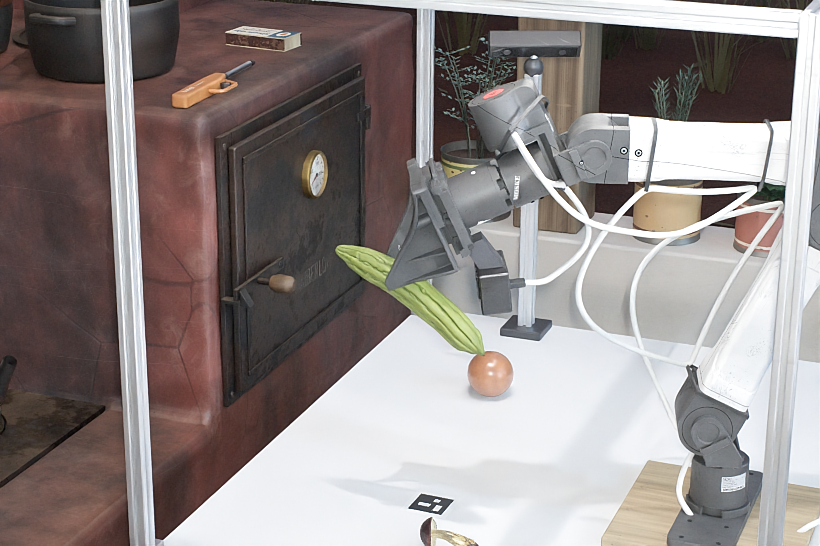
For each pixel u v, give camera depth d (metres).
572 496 2.005
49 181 2.413
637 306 3.043
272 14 2.942
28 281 2.483
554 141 1.785
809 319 2.937
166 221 2.365
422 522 1.943
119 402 2.485
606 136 1.771
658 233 1.774
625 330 3.065
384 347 2.434
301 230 2.582
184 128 2.309
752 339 1.840
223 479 2.488
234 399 2.468
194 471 2.401
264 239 2.464
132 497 1.812
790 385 1.510
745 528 1.899
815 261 1.796
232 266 2.398
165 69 2.509
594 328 1.879
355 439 2.148
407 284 1.834
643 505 1.950
